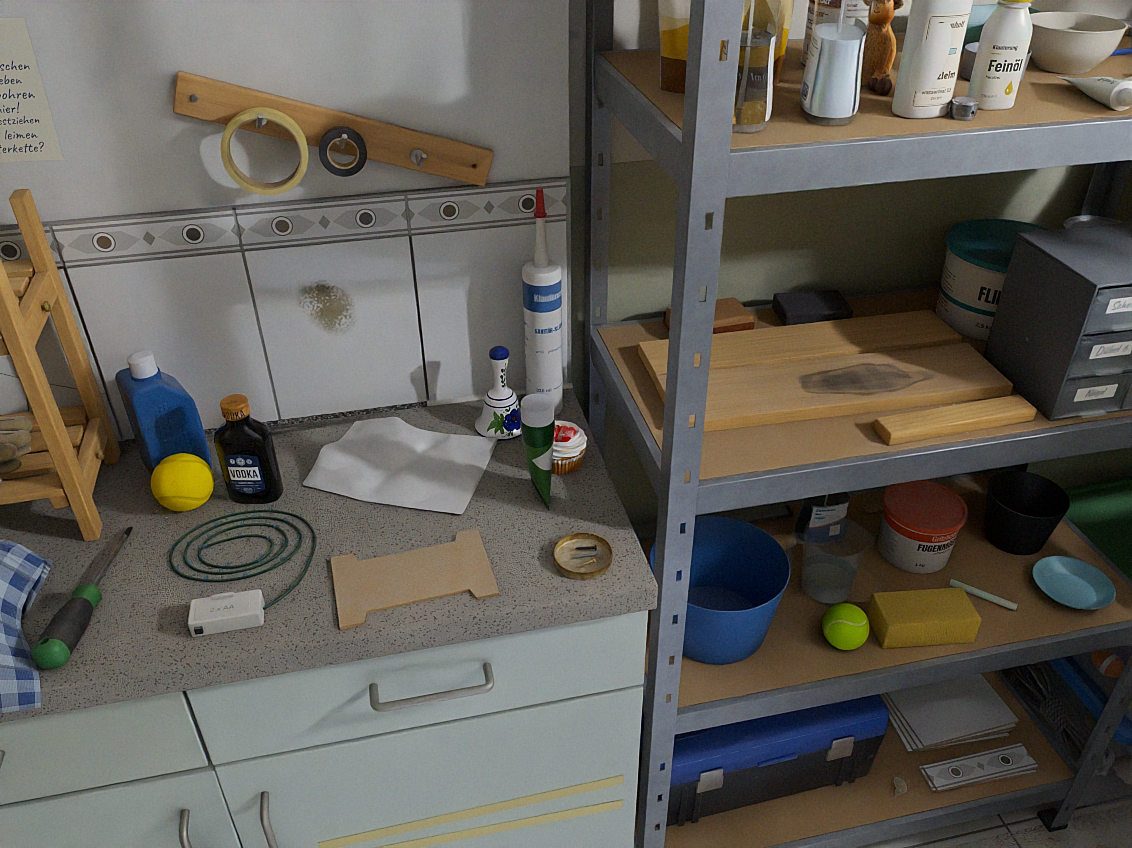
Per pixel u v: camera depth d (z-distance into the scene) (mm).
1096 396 1140
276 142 1084
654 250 1342
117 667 932
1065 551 1542
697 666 1349
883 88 971
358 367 1262
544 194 1183
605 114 1192
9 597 971
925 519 1461
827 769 1610
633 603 1027
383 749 1107
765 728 1535
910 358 1242
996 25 891
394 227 1163
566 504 1136
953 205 1413
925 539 1456
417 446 1223
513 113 1126
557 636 1064
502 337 1285
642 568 1043
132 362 1092
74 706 930
